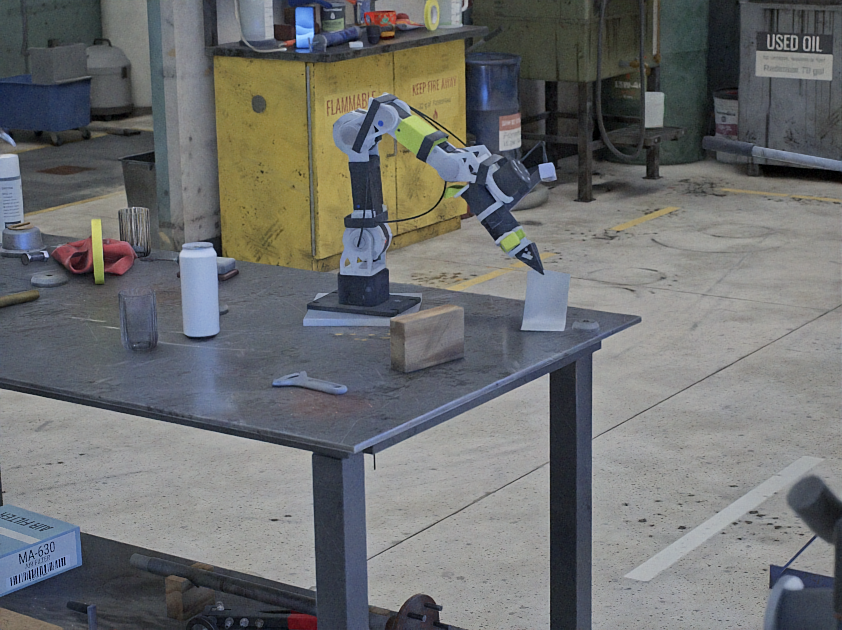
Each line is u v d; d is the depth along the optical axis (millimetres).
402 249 8221
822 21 9343
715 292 7369
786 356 6474
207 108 7915
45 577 4116
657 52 9536
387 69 7939
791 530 4892
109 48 11965
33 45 11987
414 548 4819
